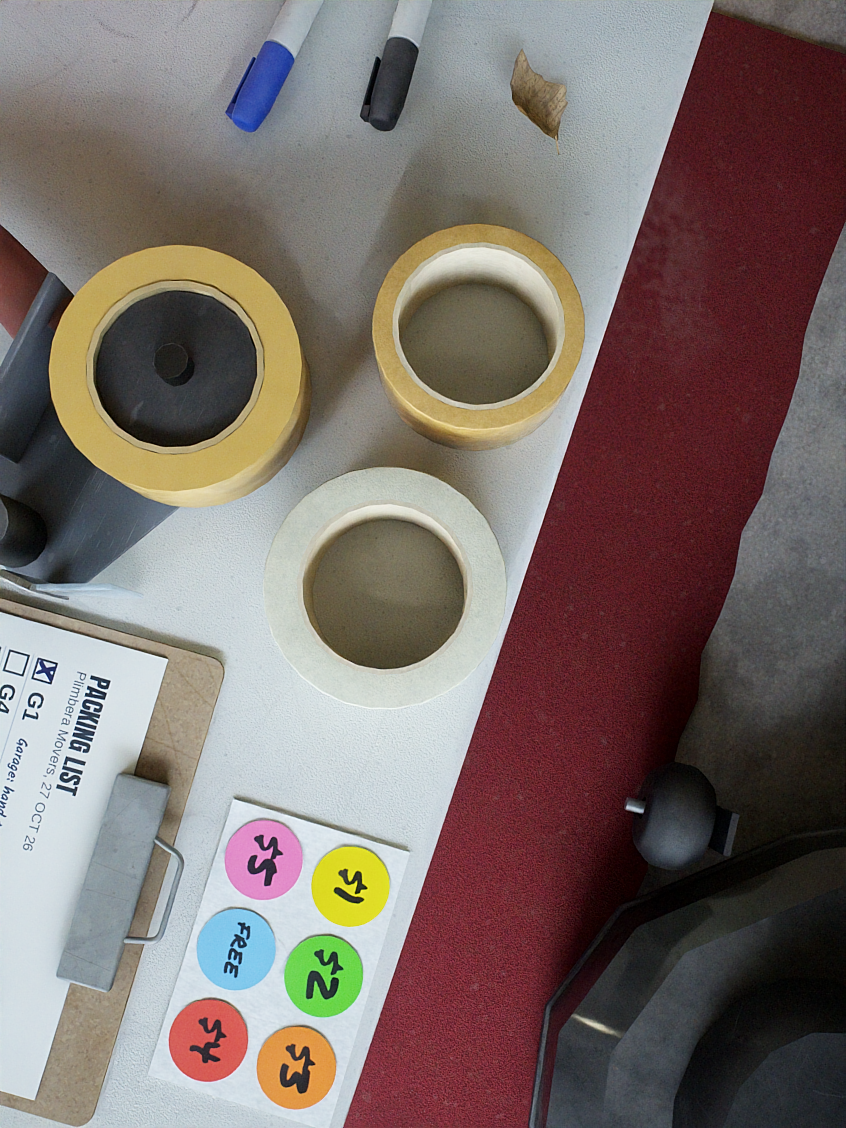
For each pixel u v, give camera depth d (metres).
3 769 0.547
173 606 0.559
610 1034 1.104
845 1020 1.035
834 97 1.368
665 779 1.166
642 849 1.171
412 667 0.509
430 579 0.561
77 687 0.551
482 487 0.566
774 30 1.384
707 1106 1.034
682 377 1.331
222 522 0.564
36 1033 0.534
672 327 1.337
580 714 1.289
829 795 1.288
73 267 0.577
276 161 0.583
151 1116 0.534
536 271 0.528
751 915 1.115
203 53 0.589
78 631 0.555
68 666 0.552
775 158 1.359
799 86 1.369
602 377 1.330
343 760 0.552
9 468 0.563
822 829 1.236
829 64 1.372
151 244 0.578
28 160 0.583
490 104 0.587
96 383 0.518
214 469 0.510
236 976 0.539
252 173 0.583
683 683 1.293
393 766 0.551
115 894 0.534
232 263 0.520
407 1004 1.255
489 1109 1.244
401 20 0.574
